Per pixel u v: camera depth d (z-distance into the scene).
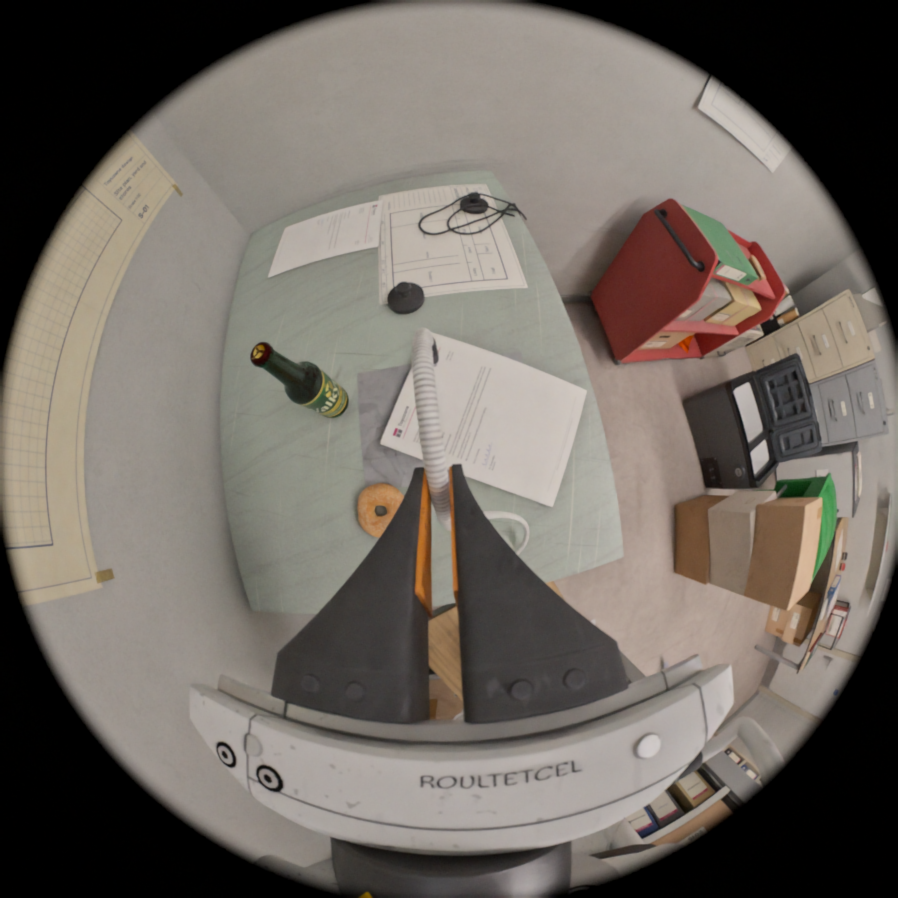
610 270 1.034
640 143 0.339
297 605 0.446
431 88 0.245
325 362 0.490
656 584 1.253
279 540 0.459
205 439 0.452
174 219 0.239
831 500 0.466
